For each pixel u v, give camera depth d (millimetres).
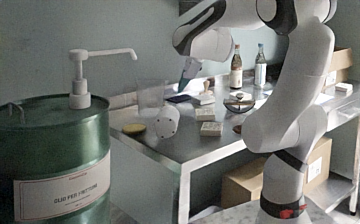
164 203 1953
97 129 1157
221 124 1468
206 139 1390
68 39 1454
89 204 1173
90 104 1244
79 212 1148
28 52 1364
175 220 1281
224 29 1189
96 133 1155
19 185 1068
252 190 1912
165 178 1928
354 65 2428
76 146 1105
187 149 1304
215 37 1153
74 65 1487
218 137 1414
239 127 1483
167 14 1765
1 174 1067
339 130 2557
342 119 2041
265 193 1012
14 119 1105
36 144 1051
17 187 1069
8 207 1086
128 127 1400
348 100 2050
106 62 1581
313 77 884
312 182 2306
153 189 1883
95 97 1303
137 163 1785
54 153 1073
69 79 1483
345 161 2557
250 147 928
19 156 1052
